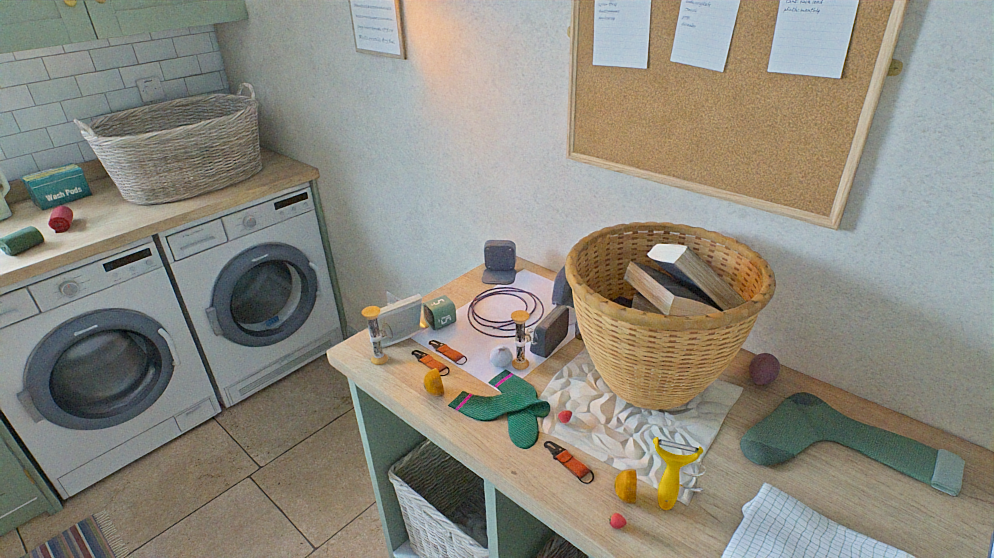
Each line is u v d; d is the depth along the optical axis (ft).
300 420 7.712
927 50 2.794
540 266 5.333
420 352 4.272
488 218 5.585
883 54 2.882
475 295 4.939
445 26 4.901
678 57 3.611
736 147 3.613
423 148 5.806
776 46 3.204
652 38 3.681
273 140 7.981
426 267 6.700
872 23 2.868
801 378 3.942
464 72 4.979
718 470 3.298
